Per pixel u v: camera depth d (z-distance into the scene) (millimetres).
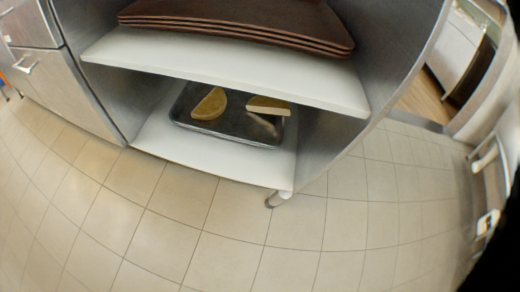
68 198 495
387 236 371
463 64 514
